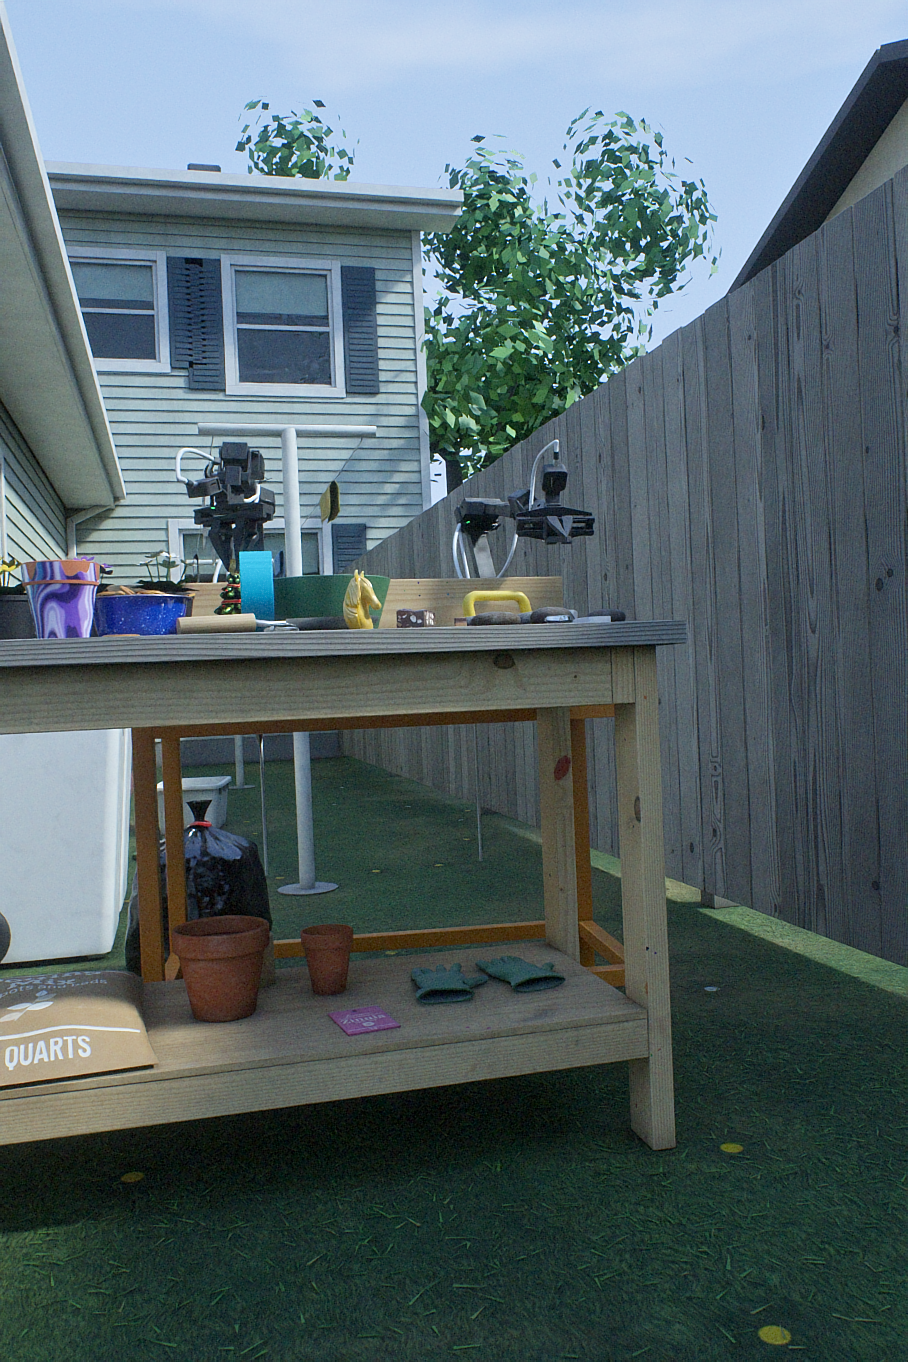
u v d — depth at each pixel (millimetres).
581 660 1643
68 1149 1762
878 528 2456
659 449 3531
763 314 2887
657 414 3535
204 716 1504
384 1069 1566
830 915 2702
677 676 3474
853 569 2553
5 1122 1438
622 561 3859
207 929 1801
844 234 2530
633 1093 1736
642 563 3696
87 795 2968
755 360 2936
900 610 2393
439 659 1588
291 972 1973
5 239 4129
